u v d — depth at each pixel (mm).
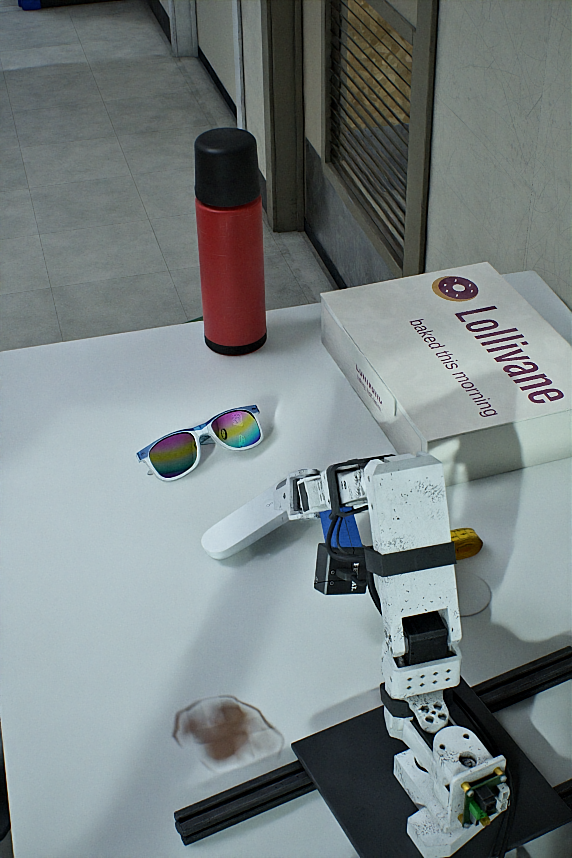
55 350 1487
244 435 1305
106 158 3732
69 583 1156
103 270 3165
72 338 2900
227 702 1035
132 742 1003
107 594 1143
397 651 871
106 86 4218
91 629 1107
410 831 891
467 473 1260
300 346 1484
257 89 3263
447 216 2030
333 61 2850
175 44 4411
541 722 1012
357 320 1400
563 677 1041
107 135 3874
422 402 1267
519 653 1074
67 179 3615
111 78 4279
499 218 1818
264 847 920
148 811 948
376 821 906
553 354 1336
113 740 1005
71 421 1367
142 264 3187
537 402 1263
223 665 1069
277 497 1152
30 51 4518
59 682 1056
